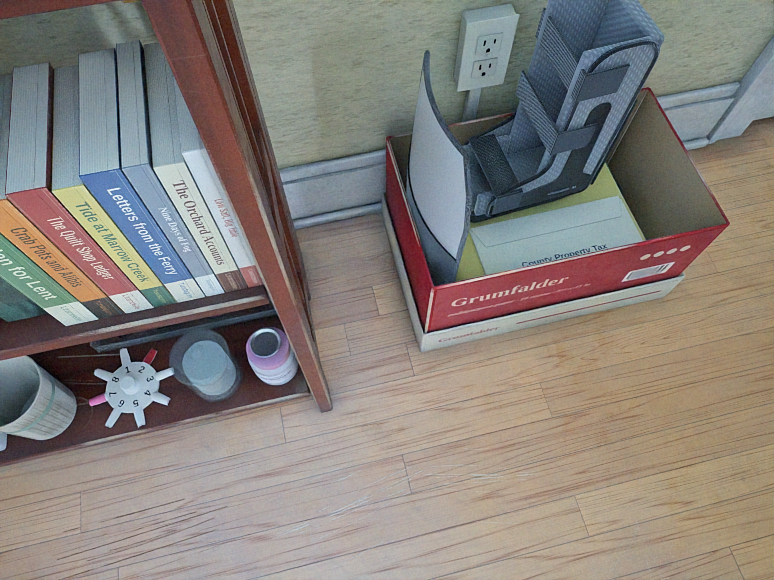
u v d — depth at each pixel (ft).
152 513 2.683
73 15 2.013
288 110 2.644
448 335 2.881
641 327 3.081
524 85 2.435
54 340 1.609
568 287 2.733
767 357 3.004
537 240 2.745
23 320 1.633
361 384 2.950
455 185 2.054
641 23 2.044
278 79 2.472
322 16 2.249
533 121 2.445
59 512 2.687
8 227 1.205
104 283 1.478
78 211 1.212
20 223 1.203
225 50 1.409
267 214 1.361
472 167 2.815
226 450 2.808
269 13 2.183
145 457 2.795
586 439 2.823
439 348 3.034
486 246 2.728
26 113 1.213
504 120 2.682
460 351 3.026
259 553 2.607
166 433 2.845
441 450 2.803
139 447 2.816
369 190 3.257
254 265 1.572
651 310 3.124
